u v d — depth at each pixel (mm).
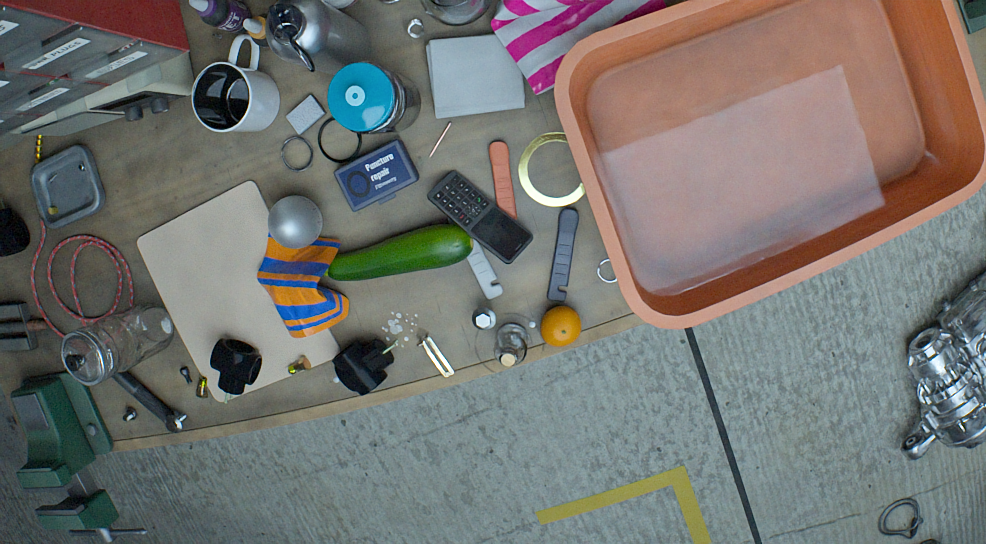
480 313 823
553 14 867
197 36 893
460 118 883
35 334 848
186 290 857
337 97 711
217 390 843
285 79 888
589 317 860
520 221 871
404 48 891
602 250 868
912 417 1695
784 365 1717
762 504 1676
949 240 1745
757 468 1688
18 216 868
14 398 759
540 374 1719
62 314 855
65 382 830
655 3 858
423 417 1707
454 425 1705
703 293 756
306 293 799
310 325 829
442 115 866
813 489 1678
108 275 862
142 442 837
